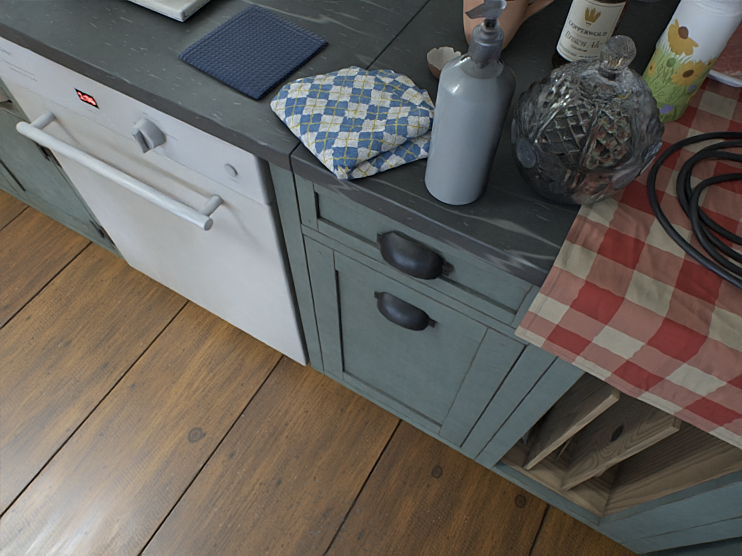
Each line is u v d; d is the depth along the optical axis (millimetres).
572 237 553
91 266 1616
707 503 796
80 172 1111
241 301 1201
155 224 1111
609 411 1082
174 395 1408
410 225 594
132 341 1489
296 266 924
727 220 563
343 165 573
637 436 854
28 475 1304
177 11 722
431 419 1182
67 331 1504
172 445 1342
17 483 1294
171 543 1228
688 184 579
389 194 583
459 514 1261
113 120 834
